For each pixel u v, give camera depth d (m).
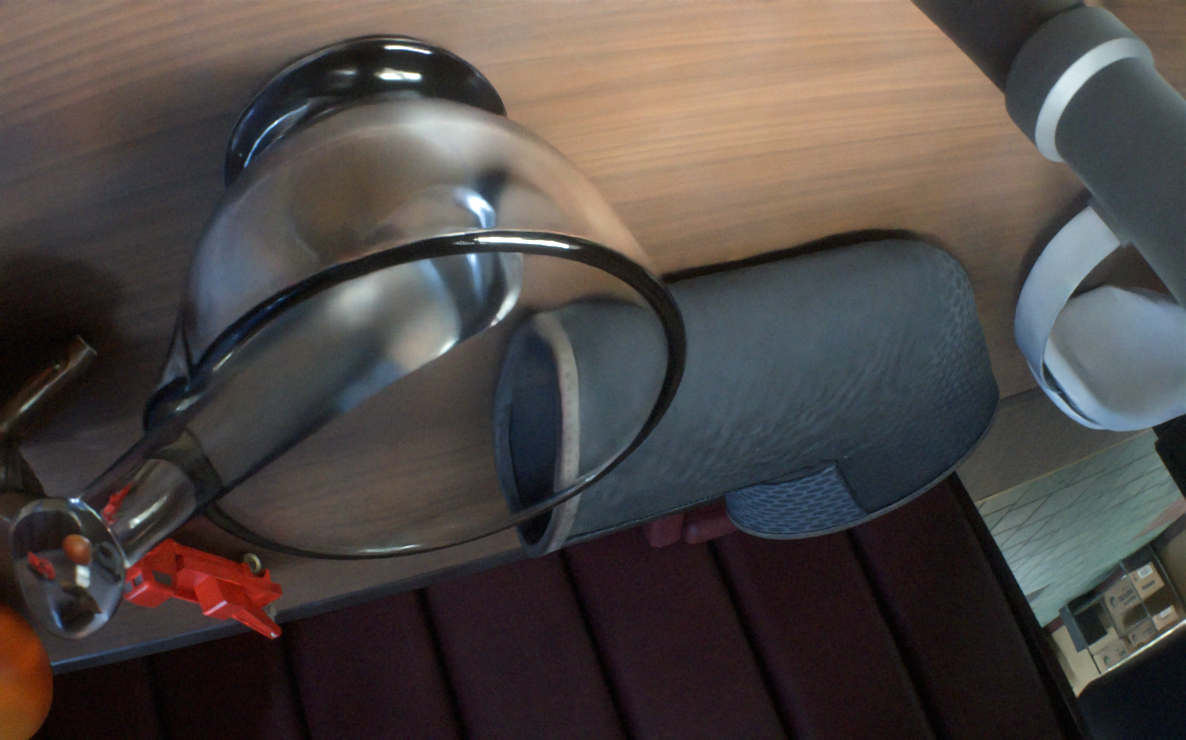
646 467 0.278
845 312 0.282
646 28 0.219
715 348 0.270
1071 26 0.105
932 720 0.897
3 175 0.176
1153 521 6.694
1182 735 0.063
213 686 0.818
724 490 0.316
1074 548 5.826
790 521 0.396
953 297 0.297
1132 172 0.100
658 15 0.217
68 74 0.164
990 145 0.310
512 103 0.225
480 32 0.203
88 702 0.784
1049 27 0.107
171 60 0.175
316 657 0.849
